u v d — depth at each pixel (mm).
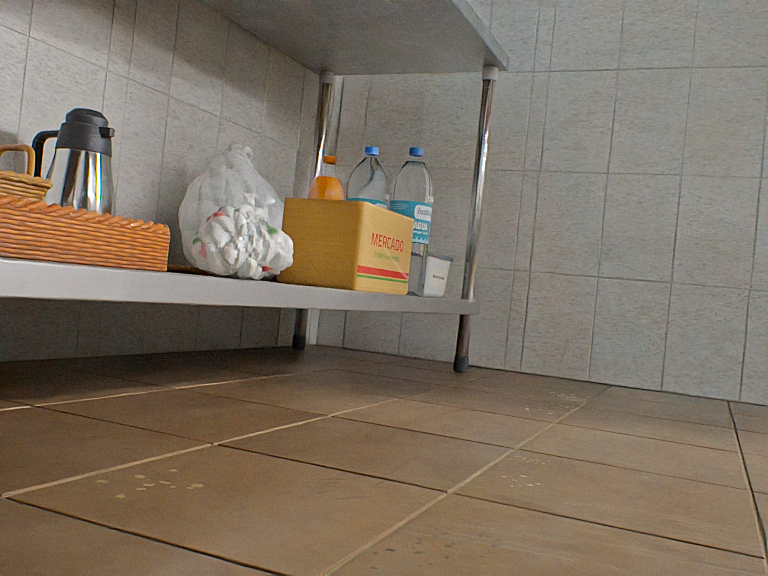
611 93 2204
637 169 2163
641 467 1022
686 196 2108
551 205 2255
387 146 2479
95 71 1558
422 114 2439
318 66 2257
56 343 1526
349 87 2547
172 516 626
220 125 1959
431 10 1725
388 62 2149
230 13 1876
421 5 1701
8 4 1358
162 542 570
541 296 2252
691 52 2123
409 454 958
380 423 1158
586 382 2158
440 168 2404
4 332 1411
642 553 651
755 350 2018
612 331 2166
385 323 2448
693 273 2089
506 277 2298
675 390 2091
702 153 2098
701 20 2118
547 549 636
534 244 2269
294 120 2292
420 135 2438
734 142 2067
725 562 649
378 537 627
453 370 2124
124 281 820
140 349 1754
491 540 645
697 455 1158
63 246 930
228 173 1686
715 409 1806
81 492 667
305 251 1466
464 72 2387
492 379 1981
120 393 1198
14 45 1377
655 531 721
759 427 1558
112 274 803
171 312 1845
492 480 862
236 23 1986
